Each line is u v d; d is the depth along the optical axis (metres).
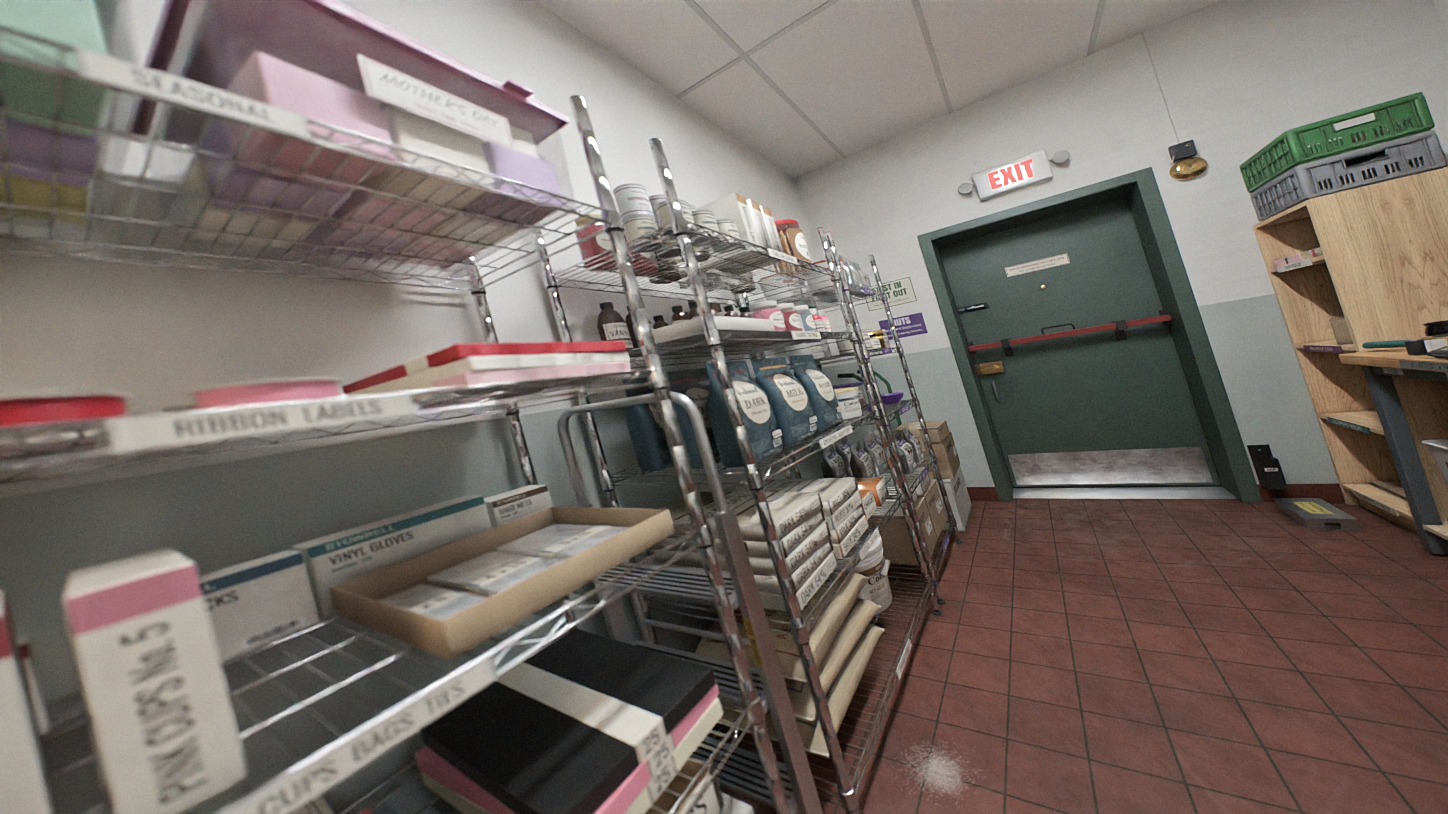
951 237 2.642
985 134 2.436
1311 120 1.849
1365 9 1.746
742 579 0.796
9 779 0.249
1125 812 0.858
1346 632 1.212
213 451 0.614
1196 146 2.029
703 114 2.153
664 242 1.023
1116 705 1.100
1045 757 0.995
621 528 0.744
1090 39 2.058
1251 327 2.011
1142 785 0.902
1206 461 2.329
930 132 2.571
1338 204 1.545
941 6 1.717
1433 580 1.359
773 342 1.496
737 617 1.138
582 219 1.108
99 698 0.277
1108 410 2.511
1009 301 2.690
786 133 2.443
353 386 0.679
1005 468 2.731
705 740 0.944
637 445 1.096
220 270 0.666
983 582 1.762
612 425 1.230
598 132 1.500
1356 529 1.702
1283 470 2.015
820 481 1.366
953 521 2.146
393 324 0.862
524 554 0.709
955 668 1.316
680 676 0.683
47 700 0.494
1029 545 2.008
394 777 0.675
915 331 2.745
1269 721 0.994
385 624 0.499
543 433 1.057
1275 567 1.552
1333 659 1.131
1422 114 1.452
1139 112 2.112
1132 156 2.144
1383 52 1.737
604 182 0.737
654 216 1.091
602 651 0.787
